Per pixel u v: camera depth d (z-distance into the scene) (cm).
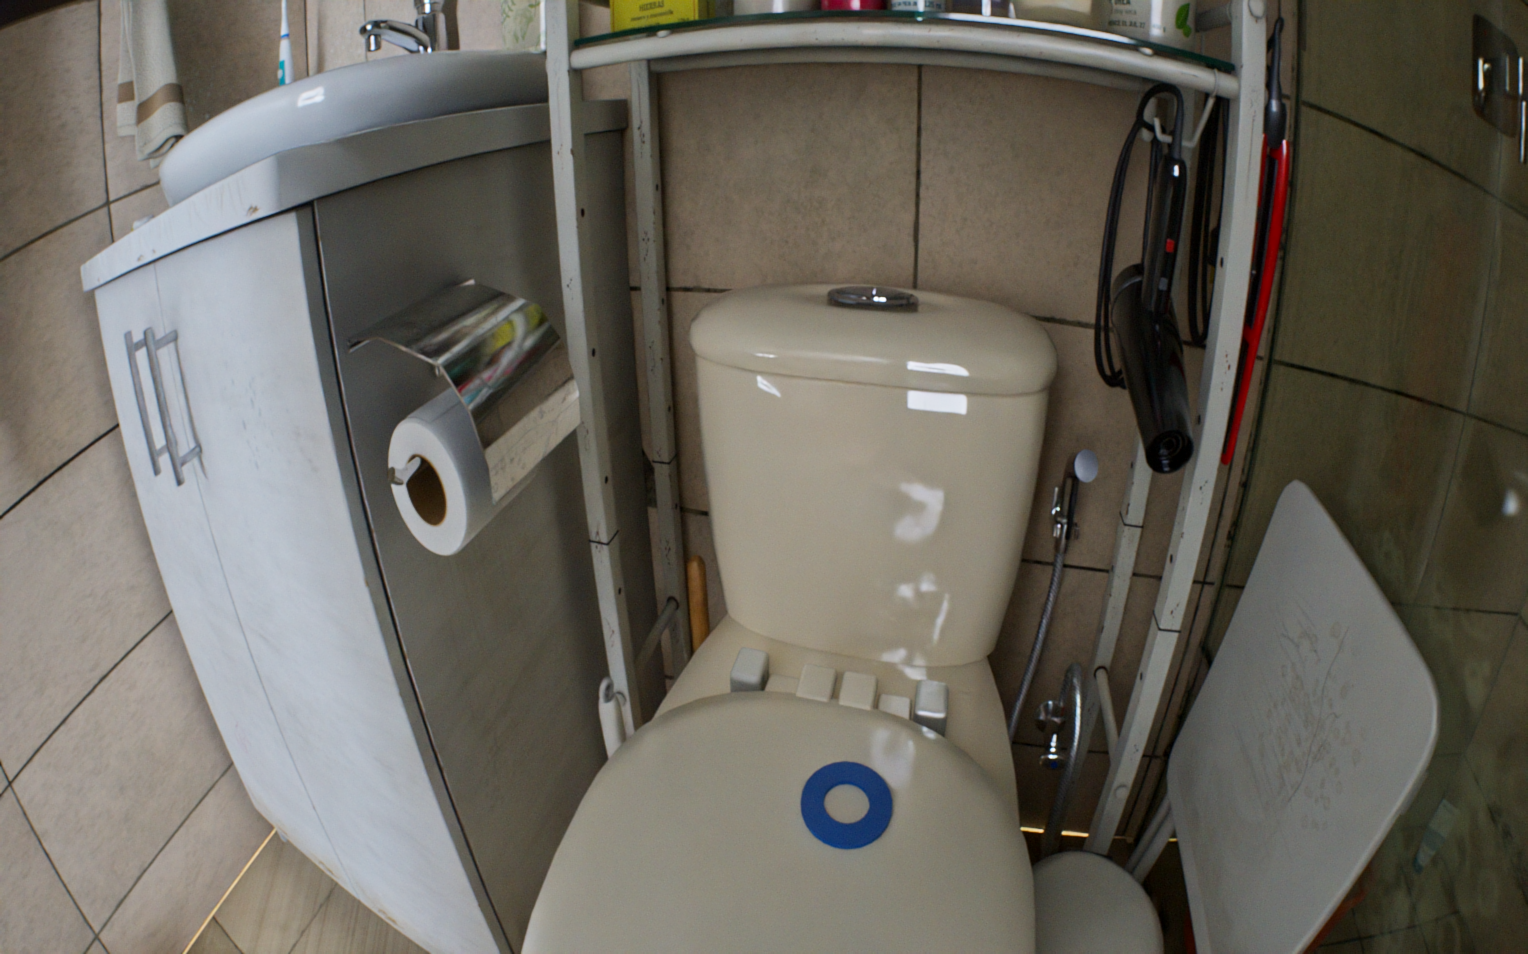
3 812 30.8
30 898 32.5
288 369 37.0
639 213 73.1
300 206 34.3
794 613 66.3
